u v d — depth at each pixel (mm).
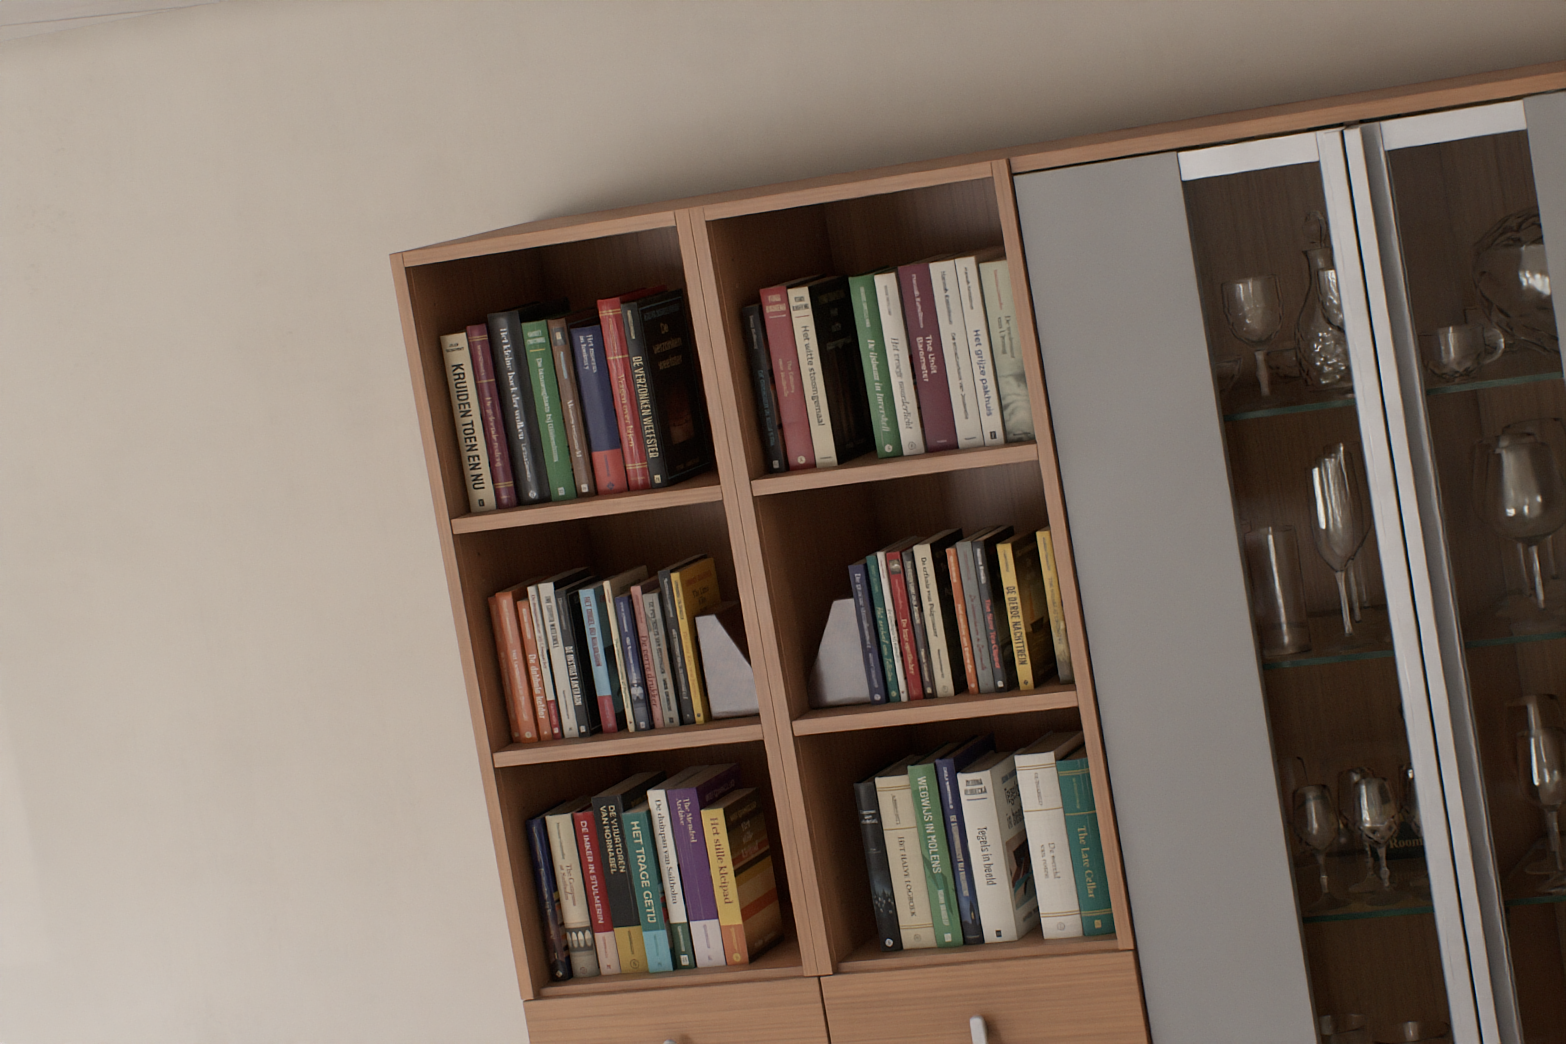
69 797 6204
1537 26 5302
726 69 5680
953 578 5282
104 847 6197
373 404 5936
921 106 5594
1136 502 5133
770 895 5543
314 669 6033
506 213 5822
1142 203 5073
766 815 5804
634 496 5353
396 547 5959
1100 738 5192
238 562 6048
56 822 6218
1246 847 5154
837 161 5646
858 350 5411
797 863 5352
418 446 5923
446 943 6029
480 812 5978
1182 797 5172
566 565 5751
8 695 6213
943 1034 5319
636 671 5440
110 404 6080
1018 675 5263
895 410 5277
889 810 5360
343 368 5944
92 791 6189
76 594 6147
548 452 5440
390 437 5935
